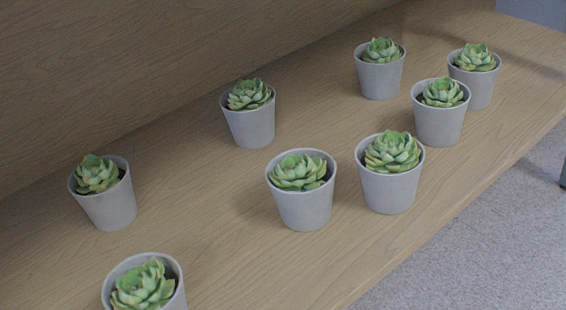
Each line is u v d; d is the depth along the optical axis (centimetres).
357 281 59.8
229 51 98.6
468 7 118.3
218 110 94.0
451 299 83.0
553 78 89.4
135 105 90.3
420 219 66.4
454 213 67.8
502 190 101.8
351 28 115.4
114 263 66.5
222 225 70.1
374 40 89.0
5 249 70.8
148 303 50.7
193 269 64.3
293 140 83.8
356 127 84.5
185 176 79.7
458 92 74.0
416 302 83.6
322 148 81.1
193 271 64.0
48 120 80.7
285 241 66.3
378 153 64.9
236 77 102.4
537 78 90.0
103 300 51.6
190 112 94.7
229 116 79.4
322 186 62.0
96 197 66.2
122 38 83.3
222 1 92.8
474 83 80.2
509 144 76.1
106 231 71.5
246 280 61.9
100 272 65.5
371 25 115.5
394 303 84.1
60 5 74.2
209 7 91.6
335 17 112.9
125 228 71.8
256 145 82.6
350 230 66.5
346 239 65.3
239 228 69.2
